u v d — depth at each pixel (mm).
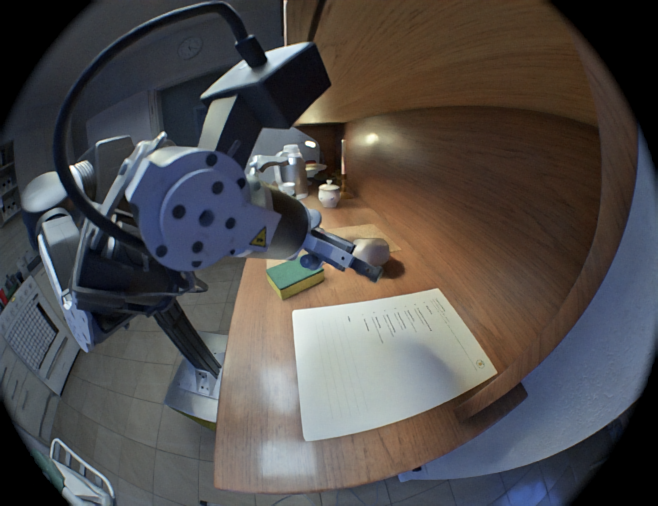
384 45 100
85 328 90
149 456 511
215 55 1059
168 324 427
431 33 65
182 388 544
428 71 137
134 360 1026
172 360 1095
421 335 293
